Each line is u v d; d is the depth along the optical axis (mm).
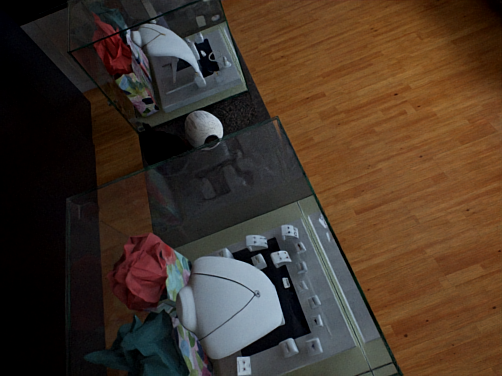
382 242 1959
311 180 2263
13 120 1969
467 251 1837
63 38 2822
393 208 2046
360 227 2031
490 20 2629
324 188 2212
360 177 2196
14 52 2247
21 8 2553
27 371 1434
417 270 1844
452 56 2532
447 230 1914
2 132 1841
